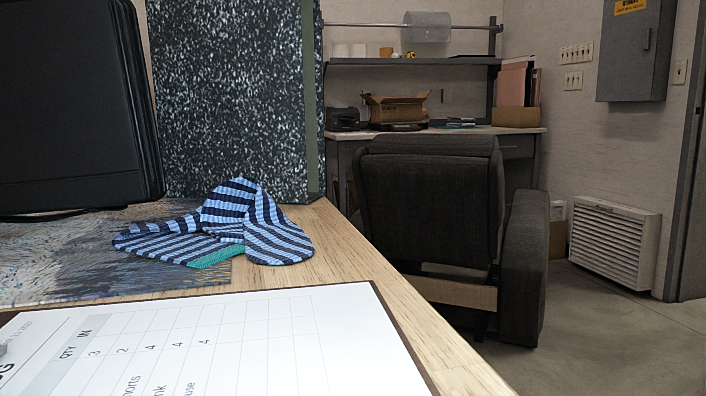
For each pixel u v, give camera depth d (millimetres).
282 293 373
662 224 2348
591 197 2770
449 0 3478
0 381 258
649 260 2380
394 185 1740
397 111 3012
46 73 569
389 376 256
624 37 2384
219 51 711
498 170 1571
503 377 1739
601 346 1945
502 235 1897
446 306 2358
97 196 599
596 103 2727
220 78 720
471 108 3693
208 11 703
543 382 1703
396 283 398
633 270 2429
